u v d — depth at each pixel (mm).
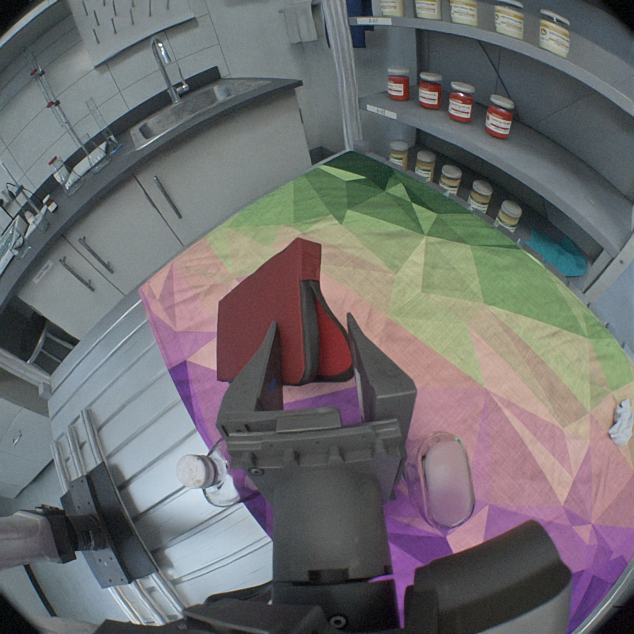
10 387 628
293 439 108
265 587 138
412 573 206
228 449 113
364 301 394
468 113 523
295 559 80
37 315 771
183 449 326
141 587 201
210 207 826
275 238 485
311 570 75
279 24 860
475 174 880
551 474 223
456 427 289
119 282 767
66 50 339
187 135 568
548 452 239
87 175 642
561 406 263
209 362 386
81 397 391
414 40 624
